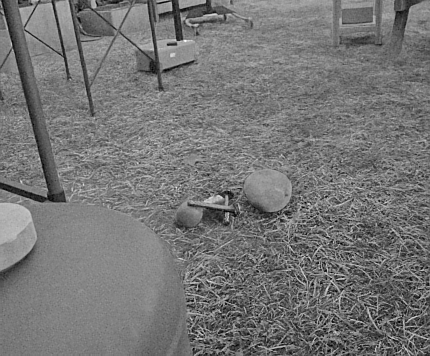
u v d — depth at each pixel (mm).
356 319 1052
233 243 1373
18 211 507
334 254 1282
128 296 454
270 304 1117
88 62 3911
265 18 5119
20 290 450
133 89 3026
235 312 1105
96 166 1970
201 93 2730
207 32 4711
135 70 3457
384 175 1645
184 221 1436
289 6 5737
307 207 1503
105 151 2089
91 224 564
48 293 448
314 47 3580
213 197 1482
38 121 815
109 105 2744
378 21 3395
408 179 1602
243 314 1108
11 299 440
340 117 2209
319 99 2460
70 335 410
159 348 451
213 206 1454
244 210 1536
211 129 2232
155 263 507
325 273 1179
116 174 1880
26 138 2360
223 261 1296
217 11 5137
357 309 1088
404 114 2155
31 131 2459
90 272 477
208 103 2610
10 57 3761
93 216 587
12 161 2108
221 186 1666
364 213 1453
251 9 5859
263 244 1355
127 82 3155
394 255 1254
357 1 5563
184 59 3387
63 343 403
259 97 2604
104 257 501
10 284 455
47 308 433
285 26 4575
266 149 1926
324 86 2607
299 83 2778
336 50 3456
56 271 474
